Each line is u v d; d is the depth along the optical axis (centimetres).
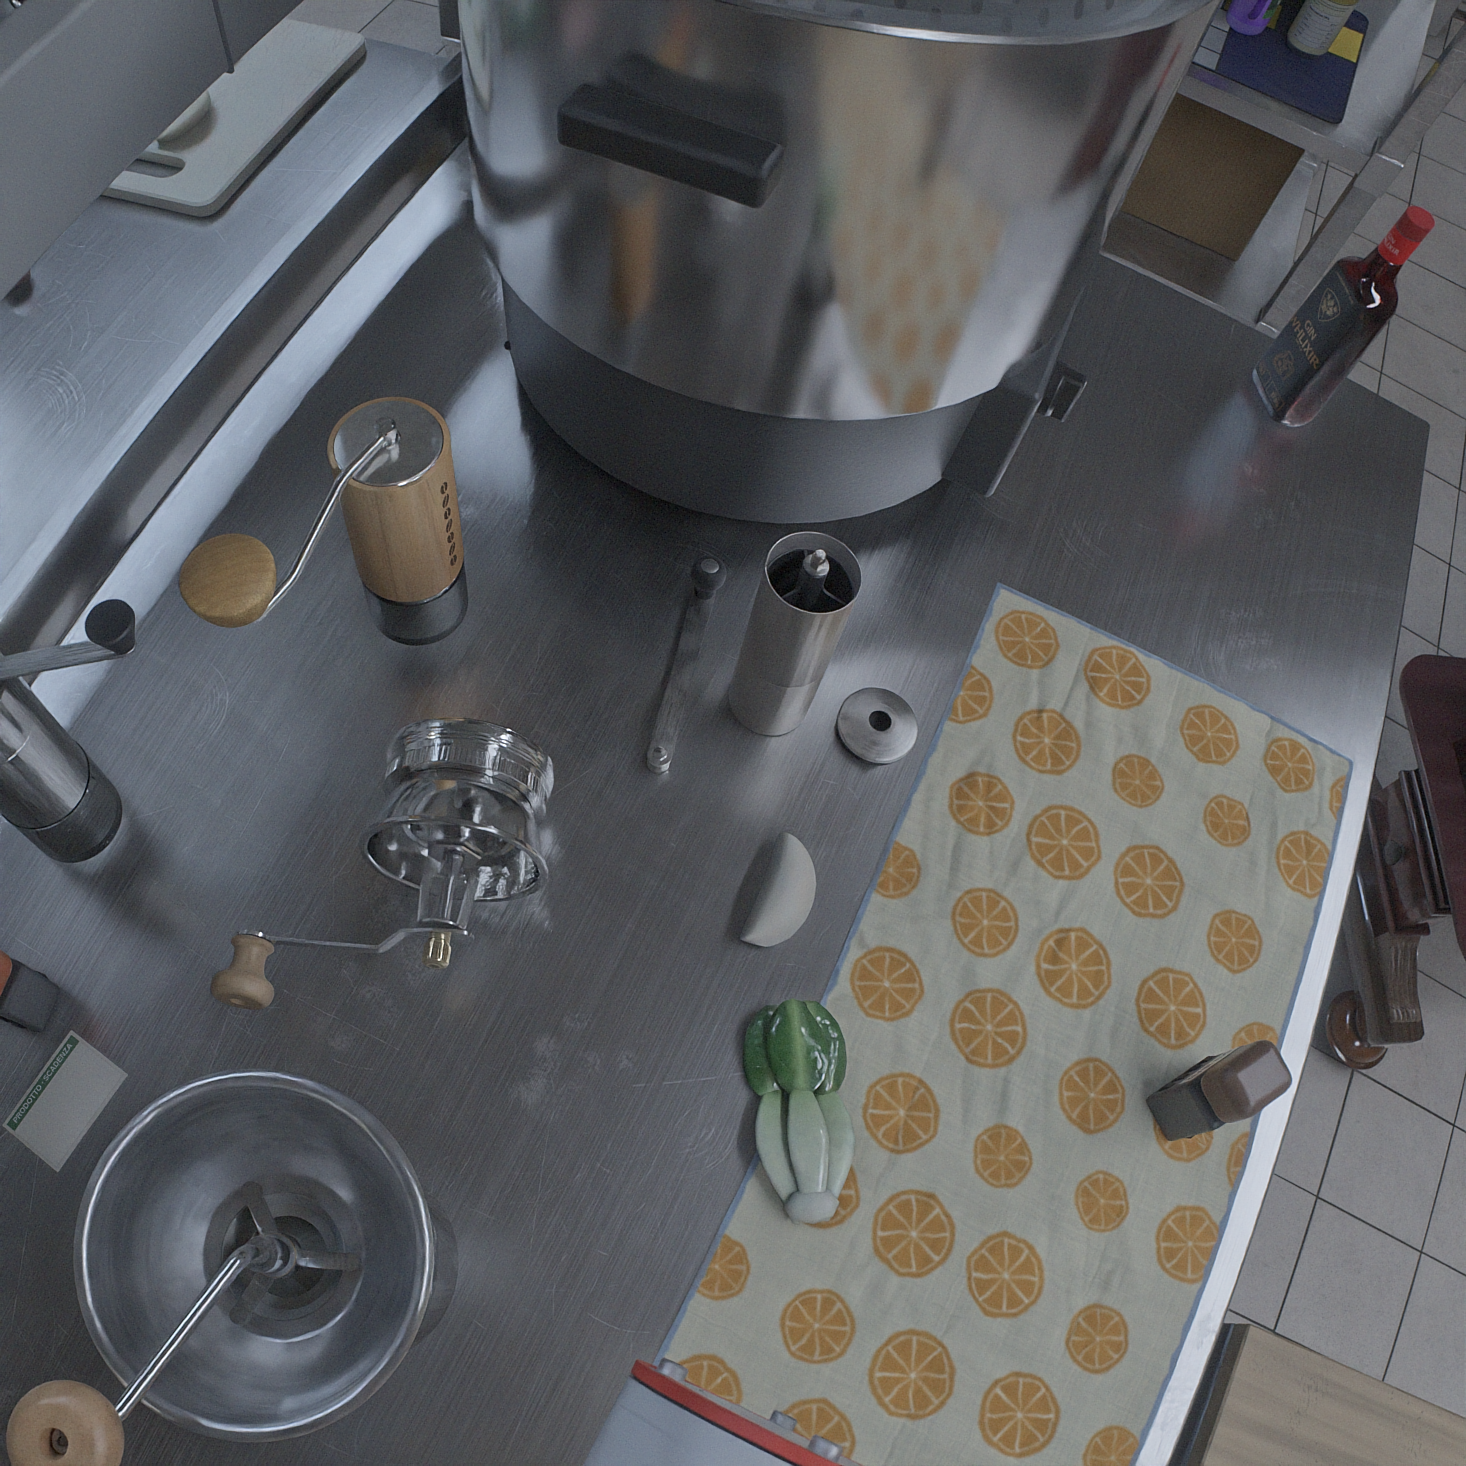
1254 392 73.5
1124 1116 59.2
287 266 73.2
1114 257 165.2
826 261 45.2
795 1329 56.5
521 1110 59.8
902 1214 58.0
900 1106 59.6
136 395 76.8
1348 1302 138.8
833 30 34.6
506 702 66.2
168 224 82.0
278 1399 36.6
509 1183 58.8
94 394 77.0
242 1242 40.8
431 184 78.6
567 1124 59.6
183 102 56.6
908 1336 56.4
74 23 46.8
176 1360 36.9
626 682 66.5
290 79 85.1
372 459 53.3
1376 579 69.0
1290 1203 142.8
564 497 70.1
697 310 49.9
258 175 83.4
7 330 79.2
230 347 72.4
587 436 65.5
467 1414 55.7
